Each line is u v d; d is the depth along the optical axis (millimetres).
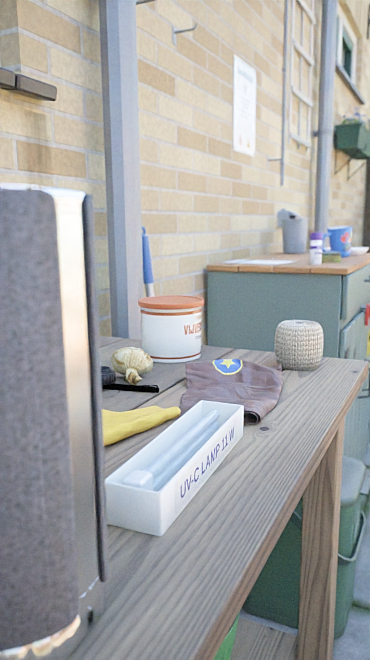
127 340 1079
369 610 1451
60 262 247
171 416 621
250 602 1431
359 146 3452
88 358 280
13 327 236
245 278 1704
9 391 240
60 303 249
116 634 302
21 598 260
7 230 228
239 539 392
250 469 504
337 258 1752
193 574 353
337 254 1750
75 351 268
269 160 2294
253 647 990
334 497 879
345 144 3421
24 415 245
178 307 874
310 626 941
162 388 758
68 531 269
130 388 743
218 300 1759
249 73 2018
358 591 1524
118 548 383
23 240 232
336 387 753
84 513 286
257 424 617
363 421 2167
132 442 570
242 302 1723
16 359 239
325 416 641
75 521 278
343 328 1635
